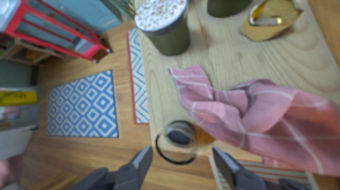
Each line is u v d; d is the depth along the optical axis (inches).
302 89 5.29
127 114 46.09
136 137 42.60
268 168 25.75
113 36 57.35
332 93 4.87
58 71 77.90
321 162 3.83
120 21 54.65
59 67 78.11
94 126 53.41
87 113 57.08
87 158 52.60
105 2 46.28
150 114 8.62
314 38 5.36
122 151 44.49
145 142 40.65
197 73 6.17
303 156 3.95
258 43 6.29
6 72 76.09
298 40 5.59
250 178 2.11
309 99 4.24
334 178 21.76
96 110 54.42
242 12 6.88
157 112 8.39
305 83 5.27
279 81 5.68
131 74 48.02
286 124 4.65
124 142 44.70
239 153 5.95
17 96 77.51
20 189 76.91
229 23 7.11
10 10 26.94
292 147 4.21
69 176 56.37
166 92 8.31
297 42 5.60
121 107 48.05
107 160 47.14
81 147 55.59
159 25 4.87
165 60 8.74
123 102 47.97
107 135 48.92
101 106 53.29
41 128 76.54
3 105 71.58
